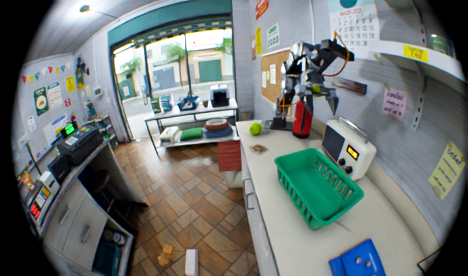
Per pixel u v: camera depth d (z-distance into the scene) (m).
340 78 0.492
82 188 0.391
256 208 0.550
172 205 1.244
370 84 0.340
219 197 1.377
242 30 1.931
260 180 0.445
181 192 1.423
